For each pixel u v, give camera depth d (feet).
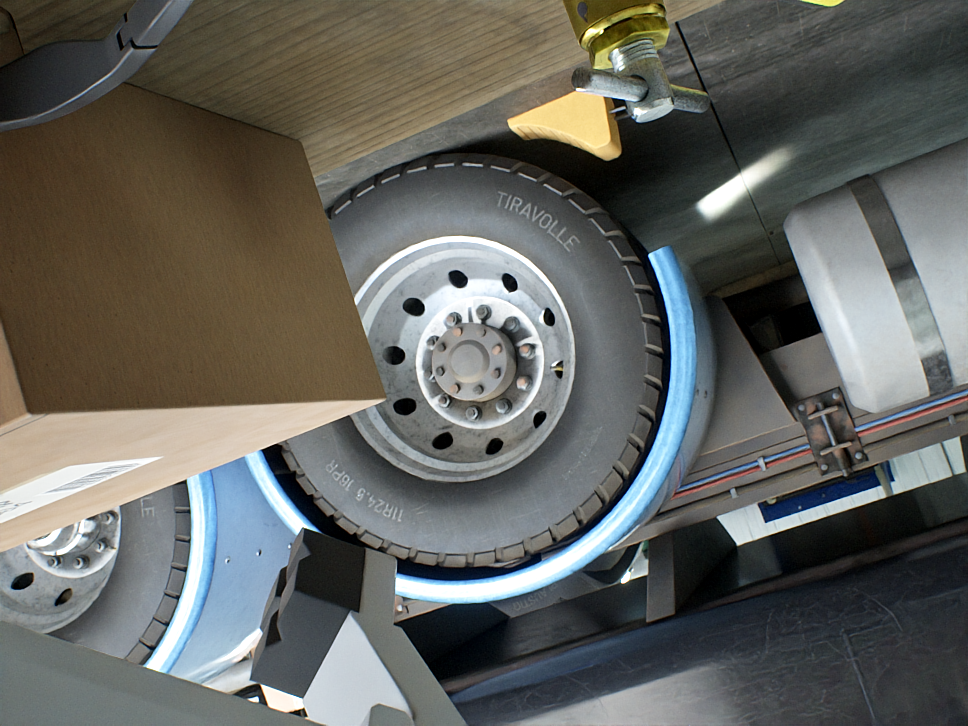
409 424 11.858
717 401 12.566
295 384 1.429
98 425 1.160
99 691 0.432
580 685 10.776
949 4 12.157
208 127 1.465
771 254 24.111
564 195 10.842
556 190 10.846
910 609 10.038
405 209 11.181
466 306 11.961
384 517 11.098
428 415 11.968
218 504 11.679
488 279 11.816
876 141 17.208
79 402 1.084
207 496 11.509
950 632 9.950
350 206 11.350
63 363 1.083
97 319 1.147
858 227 10.440
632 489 10.424
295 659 0.585
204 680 13.139
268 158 1.575
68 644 0.448
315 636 0.579
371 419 11.509
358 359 1.597
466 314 11.957
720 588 11.797
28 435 1.099
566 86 10.799
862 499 37.371
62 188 1.170
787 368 12.746
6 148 1.119
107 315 1.162
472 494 10.917
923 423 12.371
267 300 1.439
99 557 12.893
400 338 12.026
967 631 9.917
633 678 10.635
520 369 11.790
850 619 10.172
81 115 1.242
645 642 10.752
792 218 10.978
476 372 11.487
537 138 11.604
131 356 1.173
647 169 14.530
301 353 1.467
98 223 1.201
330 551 0.601
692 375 10.381
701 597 11.560
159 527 11.691
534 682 10.928
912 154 18.980
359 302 11.432
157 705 0.437
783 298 14.021
